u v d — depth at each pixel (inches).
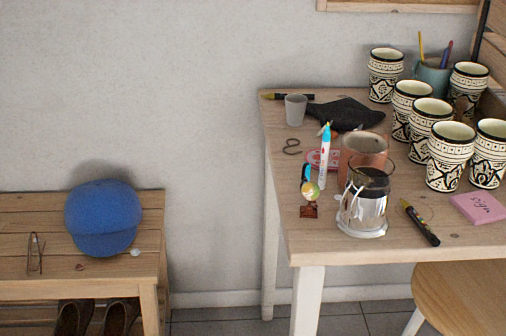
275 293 69.49
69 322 59.16
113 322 59.41
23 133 55.38
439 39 53.79
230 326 67.32
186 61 52.88
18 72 51.96
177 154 58.21
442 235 36.22
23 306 62.54
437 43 53.99
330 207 38.45
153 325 52.16
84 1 49.03
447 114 40.71
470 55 52.69
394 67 49.94
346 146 38.04
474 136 38.00
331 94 53.71
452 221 37.51
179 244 64.61
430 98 43.02
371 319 68.86
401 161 43.79
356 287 70.25
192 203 61.68
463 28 53.37
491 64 48.72
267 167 56.26
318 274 37.05
